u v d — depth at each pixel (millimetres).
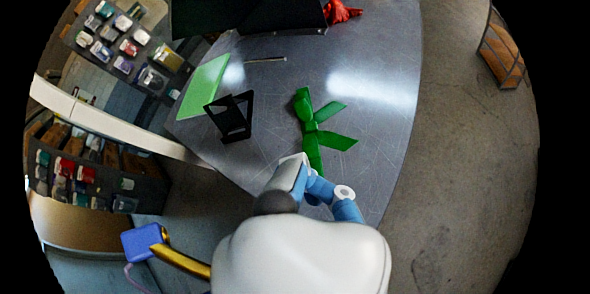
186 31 328
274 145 281
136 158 2024
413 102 197
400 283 721
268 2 302
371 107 226
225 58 446
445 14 994
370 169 203
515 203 357
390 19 253
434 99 960
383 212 179
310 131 250
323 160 236
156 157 2549
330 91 265
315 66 296
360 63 255
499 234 402
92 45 679
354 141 223
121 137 257
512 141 482
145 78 1268
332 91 263
